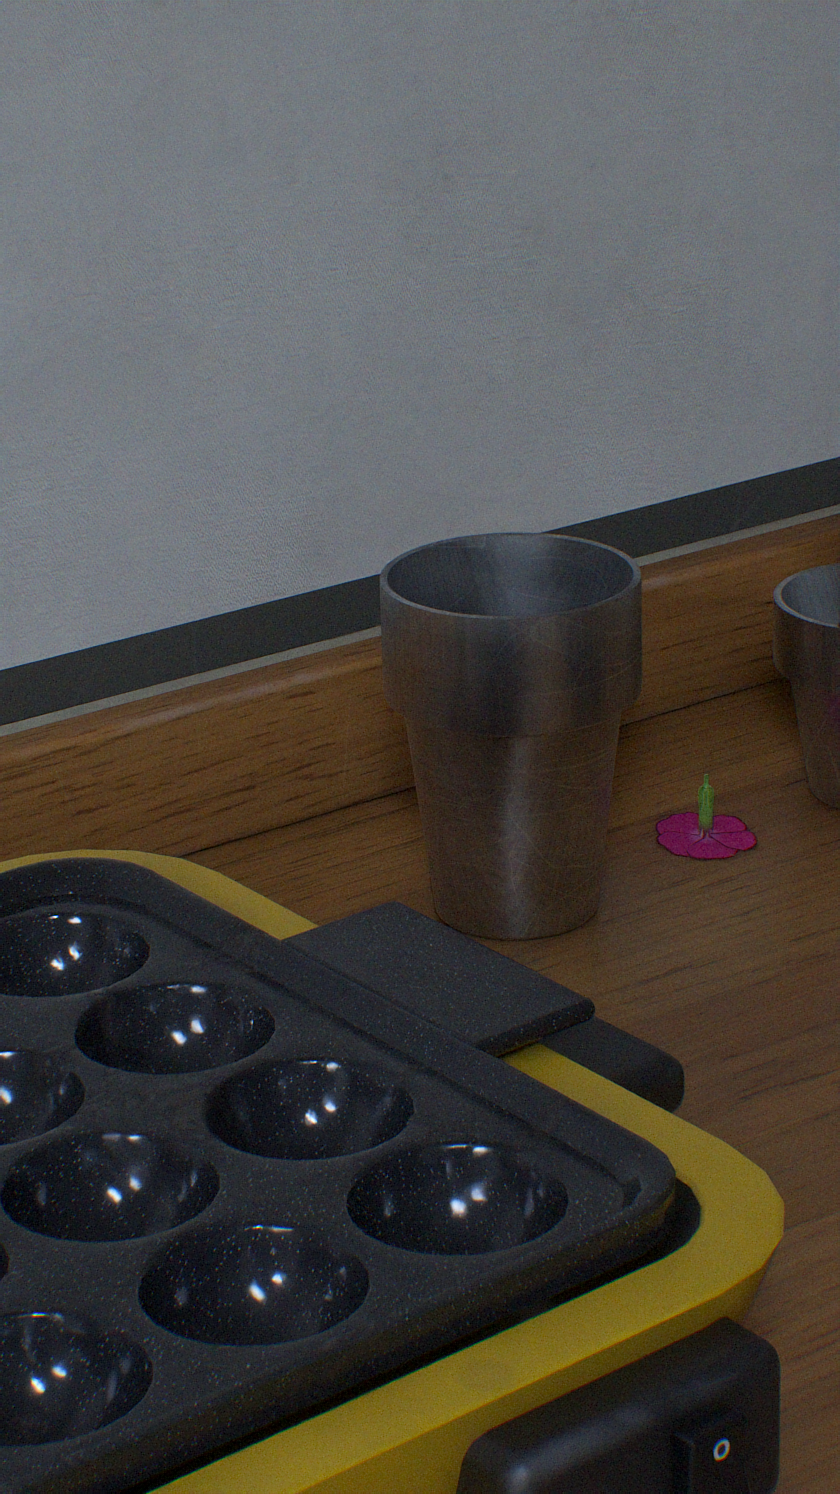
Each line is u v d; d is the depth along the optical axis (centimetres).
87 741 91.3
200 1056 73.3
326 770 96.4
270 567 96.6
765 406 106.0
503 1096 67.7
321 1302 63.2
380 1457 57.0
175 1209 66.7
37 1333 61.0
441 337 97.7
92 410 91.6
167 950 75.0
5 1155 66.4
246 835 95.5
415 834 95.6
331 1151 69.6
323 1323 63.0
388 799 98.0
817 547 105.2
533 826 87.1
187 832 94.2
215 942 75.1
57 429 91.1
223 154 91.6
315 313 94.9
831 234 105.5
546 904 88.4
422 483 98.9
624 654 86.1
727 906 90.5
